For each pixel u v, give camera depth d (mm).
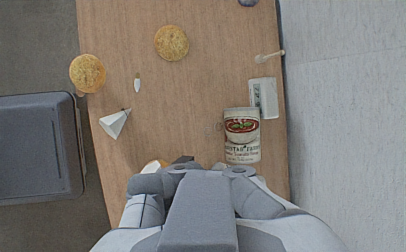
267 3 629
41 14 1169
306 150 646
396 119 394
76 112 1152
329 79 532
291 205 101
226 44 607
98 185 1358
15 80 1166
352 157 502
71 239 1335
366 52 430
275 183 692
